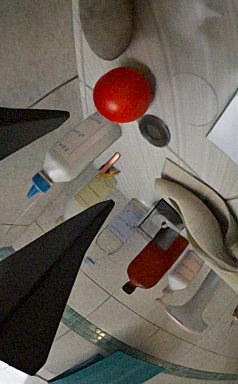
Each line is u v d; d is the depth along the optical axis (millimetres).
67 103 225
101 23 67
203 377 321
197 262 390
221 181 151
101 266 466
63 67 158
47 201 462
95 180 429
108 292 448
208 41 59
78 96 231
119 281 459
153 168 249
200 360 369
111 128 214
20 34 78
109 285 453
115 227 400
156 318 433
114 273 464
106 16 60
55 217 487
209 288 237
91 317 416
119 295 447
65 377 261
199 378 321
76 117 276
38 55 116
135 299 447
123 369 297
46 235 69
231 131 92
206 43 61
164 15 59
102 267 465
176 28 64
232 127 89
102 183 435
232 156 107
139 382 275
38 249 58
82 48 137
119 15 59
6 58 90
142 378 286
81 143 200
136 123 192
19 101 149
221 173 143
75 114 266
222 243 158
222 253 150
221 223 196
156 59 99
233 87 73
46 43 109
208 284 244
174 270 403
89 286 445
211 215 173
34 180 196
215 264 154
